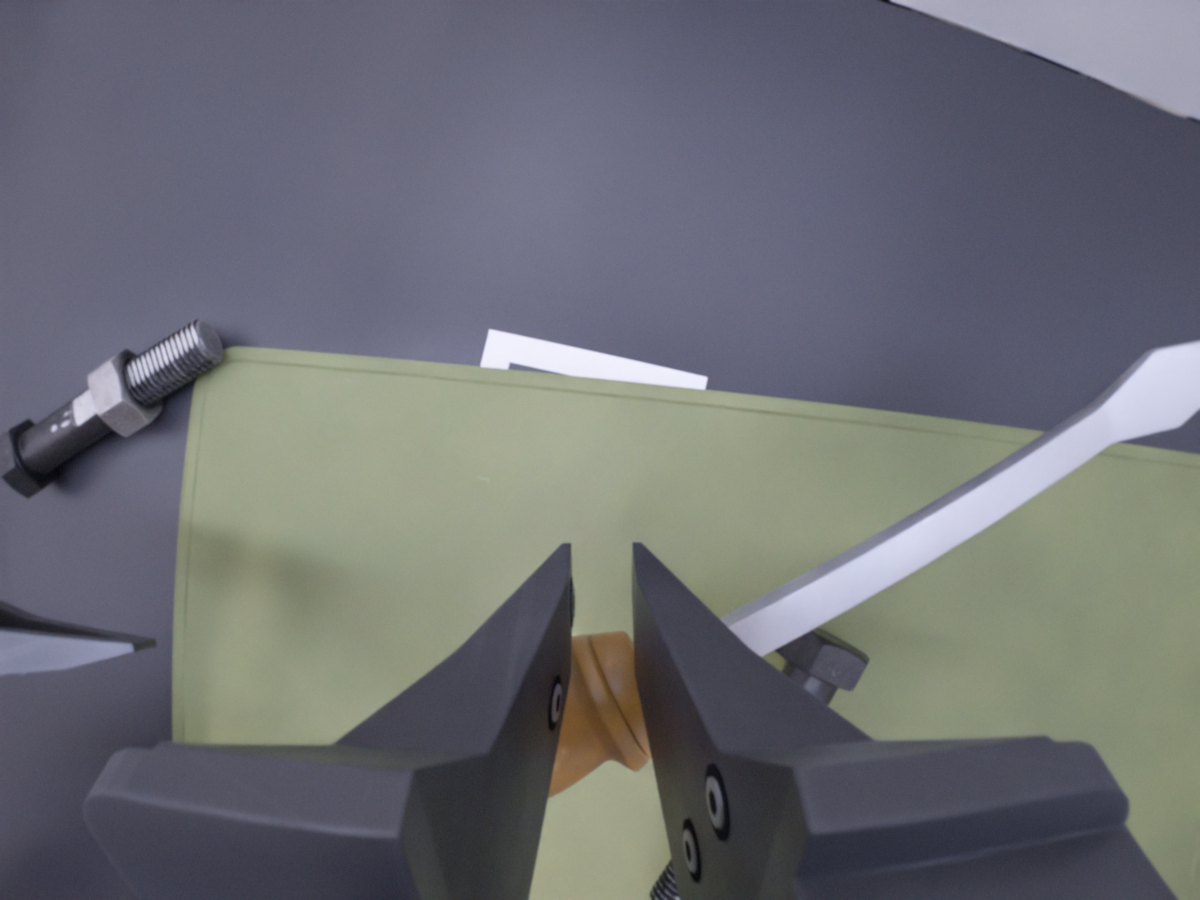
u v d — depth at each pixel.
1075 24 0.231
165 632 0.270
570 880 0.253
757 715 0.075
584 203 0.268
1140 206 0.253
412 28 0.276
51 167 0.286
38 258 0.284
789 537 0.255
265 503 0.267
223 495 0.268
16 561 0.277
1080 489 0.248
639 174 0.267
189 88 0.282
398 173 0.273
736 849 0.063
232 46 0.282
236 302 0.275
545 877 0.253
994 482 0.123
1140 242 0.253
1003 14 0.244
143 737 0.268
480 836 0.067
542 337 0.266
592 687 0.115
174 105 0.282
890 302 0.259
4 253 0.286
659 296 0.264
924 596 0.250
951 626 0.249
